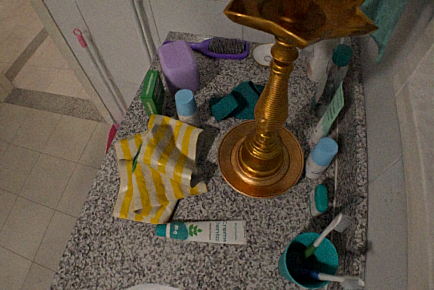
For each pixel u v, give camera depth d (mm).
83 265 439
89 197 503
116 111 1459
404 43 336
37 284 1165
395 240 278
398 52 353
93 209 491
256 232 460
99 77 1117
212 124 575
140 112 599
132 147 549
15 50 2084
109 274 432
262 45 667
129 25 883
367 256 337
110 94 1223
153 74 524
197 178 514
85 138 1580
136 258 445
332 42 516
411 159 111
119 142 558
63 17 908
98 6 832
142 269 435
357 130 438
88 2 824
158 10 801
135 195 471
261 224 466
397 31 362
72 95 1762
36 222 1326
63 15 898
